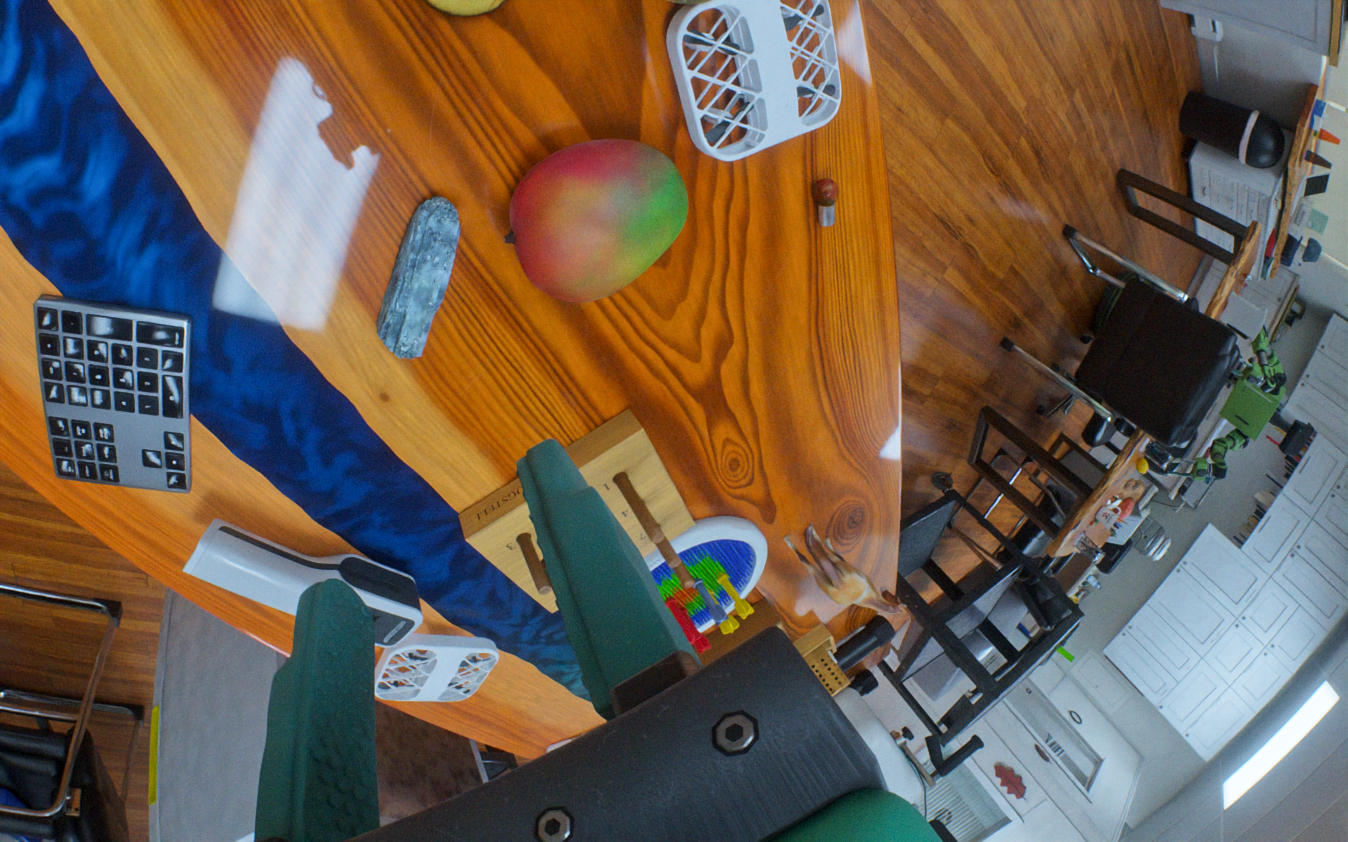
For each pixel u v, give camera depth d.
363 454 0.426
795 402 0.629
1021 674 1.814
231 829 0.529
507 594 0.597
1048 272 2.255
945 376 2.268
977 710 1.865
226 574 0.355
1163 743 3.456
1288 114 1.740
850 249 0.537
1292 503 2.861
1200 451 3.470
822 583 0.726
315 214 0.316
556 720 0.826
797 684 0.050
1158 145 2.217
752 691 0.052
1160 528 3.786
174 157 0.252
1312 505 2.707
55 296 0.245
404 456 0.445
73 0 0.170
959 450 2.762
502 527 0.490
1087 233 2.264
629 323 0.473
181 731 0.684
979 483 3.139
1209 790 2.660
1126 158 2.109
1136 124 2.006
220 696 0.697
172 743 0.675
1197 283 3.693
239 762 0.599
